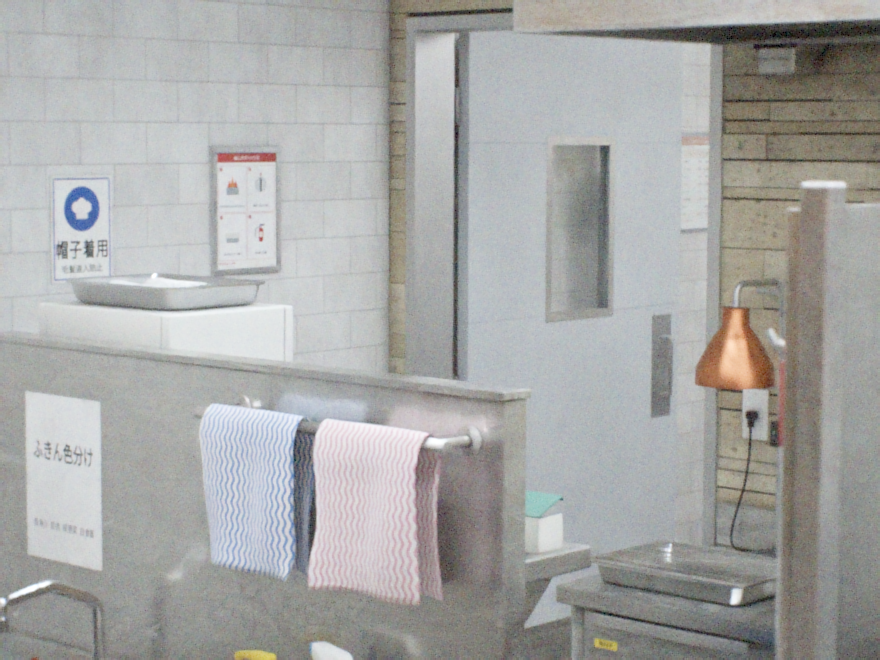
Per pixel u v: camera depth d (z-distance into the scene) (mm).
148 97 4919
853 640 1735
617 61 6089
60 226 4745
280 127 5250
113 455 3310
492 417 2761
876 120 4555
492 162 5704
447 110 5573
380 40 5503
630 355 6233
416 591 2761
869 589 1750
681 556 4492
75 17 4742
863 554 1738
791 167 4712
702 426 6764
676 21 3869
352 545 2827
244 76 5146
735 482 4873
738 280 4833
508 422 2753
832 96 4630
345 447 2819
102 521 3340
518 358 5843
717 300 4868
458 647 2831
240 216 5158
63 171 4745
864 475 1731
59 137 4730
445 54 5552
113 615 3338
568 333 6004
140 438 3261
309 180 5340
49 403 3413
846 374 1698
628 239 6187
